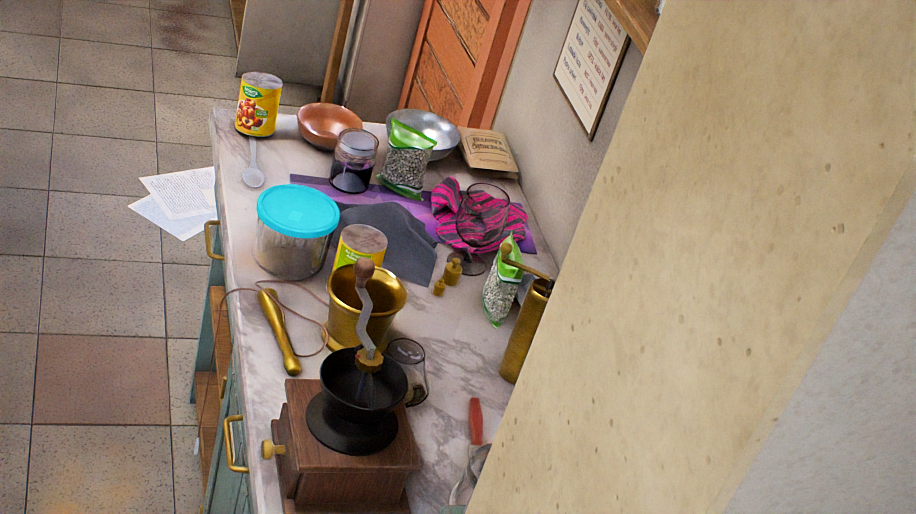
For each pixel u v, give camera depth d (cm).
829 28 33.8
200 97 379.0
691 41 41.3
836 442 37.9
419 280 195.0
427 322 187.1
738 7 38.5
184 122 364.6
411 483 158.5
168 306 294.5
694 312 40.1
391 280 177.2
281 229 179.4
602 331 46.7
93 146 342.1
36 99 354.5
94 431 256.0
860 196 32.0
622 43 188.6
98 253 304.2
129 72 380.4
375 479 149.3
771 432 36.7
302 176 211.5
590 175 198.9
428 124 232.3
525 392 54.0
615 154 46.5
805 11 34.9
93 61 380.3
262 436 158.6
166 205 327.8
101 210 318.9
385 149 226.6
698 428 39.4
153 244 312.8
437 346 182.9
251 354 171.0
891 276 33.1
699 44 40.7
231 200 200.5
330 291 170.3
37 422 254.0
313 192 189.5
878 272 32.9
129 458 252.4
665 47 43.0
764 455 37.4
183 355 281.8
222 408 202.9
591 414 47.3
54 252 300.3
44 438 251.0
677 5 42.3
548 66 219.0
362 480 148.8
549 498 50.8
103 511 239.6
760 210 36.6
